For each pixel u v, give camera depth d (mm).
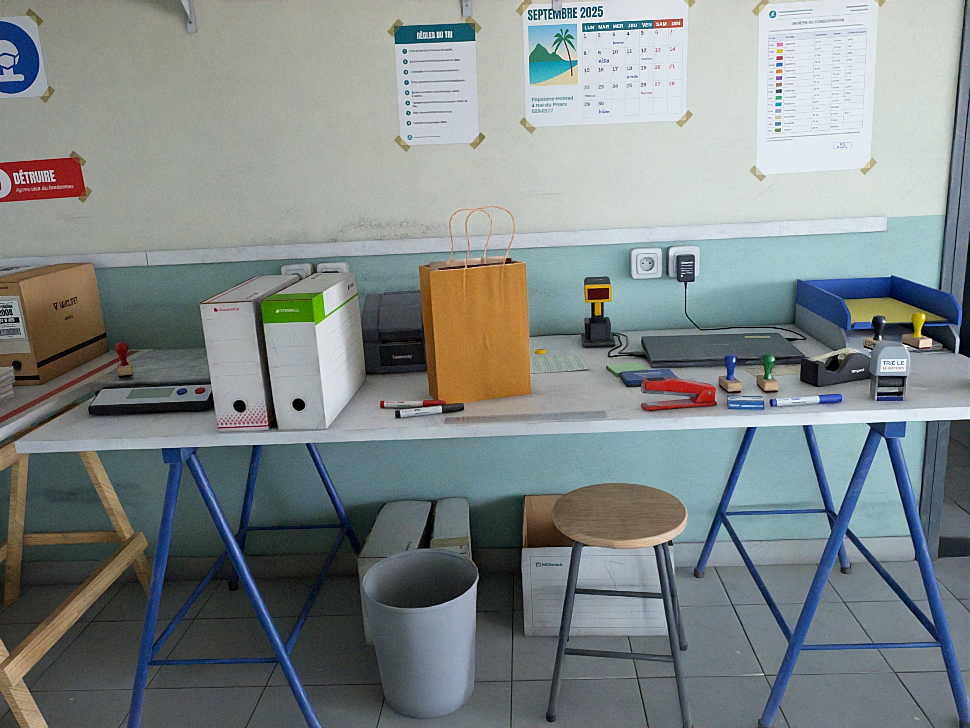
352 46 2053
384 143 2112
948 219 2099
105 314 2256
